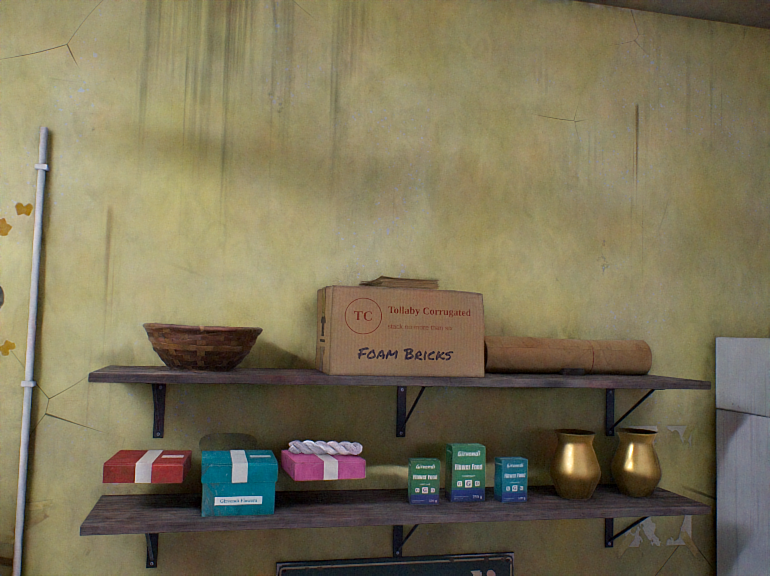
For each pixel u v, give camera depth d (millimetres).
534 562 1864
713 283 2037
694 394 2001
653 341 1982
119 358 1660
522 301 1899
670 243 2012
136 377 1418
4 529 1584
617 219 1978
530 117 1936
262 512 1500
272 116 1775
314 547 1736
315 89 1804
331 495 1693
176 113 1722
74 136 1666
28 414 1589
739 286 2056
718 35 2090
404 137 1851
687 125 2048
